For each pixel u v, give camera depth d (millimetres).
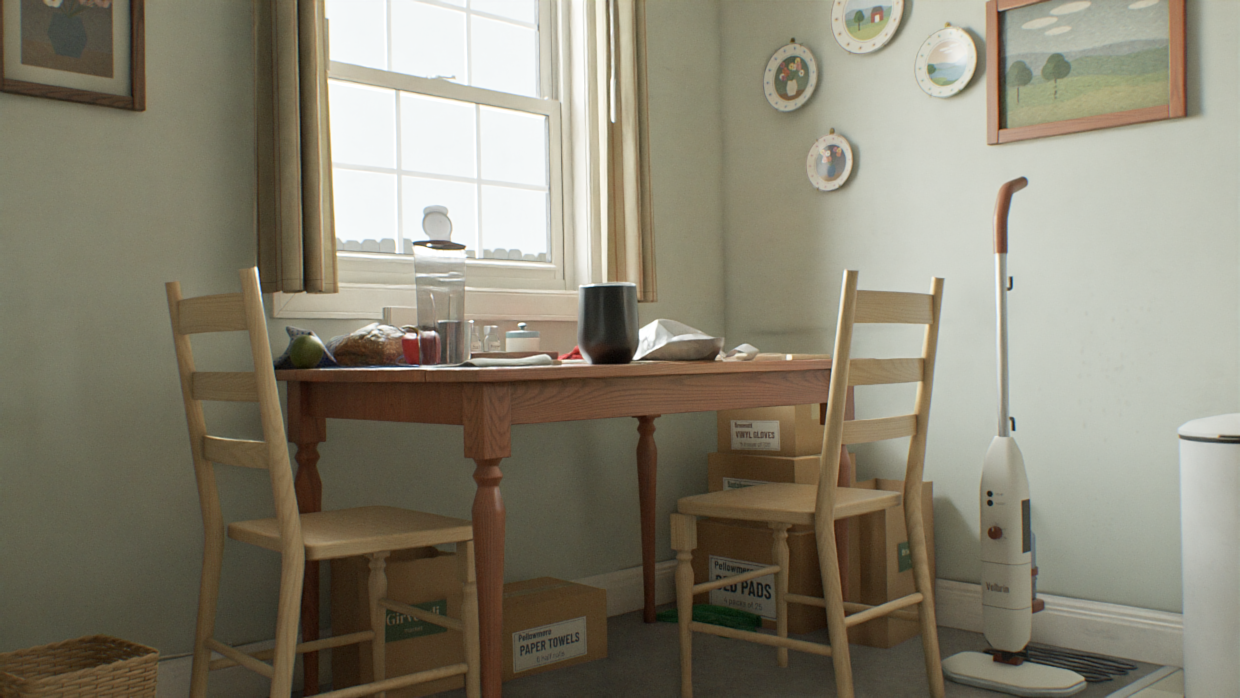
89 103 2335
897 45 3236
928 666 2485
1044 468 2935
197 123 2508
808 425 3219
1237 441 2214
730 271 3697
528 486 3139
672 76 3563
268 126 2550
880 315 2273
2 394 2230
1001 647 2590
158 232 2445
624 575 3375
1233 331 2605
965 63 3071
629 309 2261
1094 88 2823
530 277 3247
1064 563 2899
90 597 2338
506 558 3083
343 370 2262
